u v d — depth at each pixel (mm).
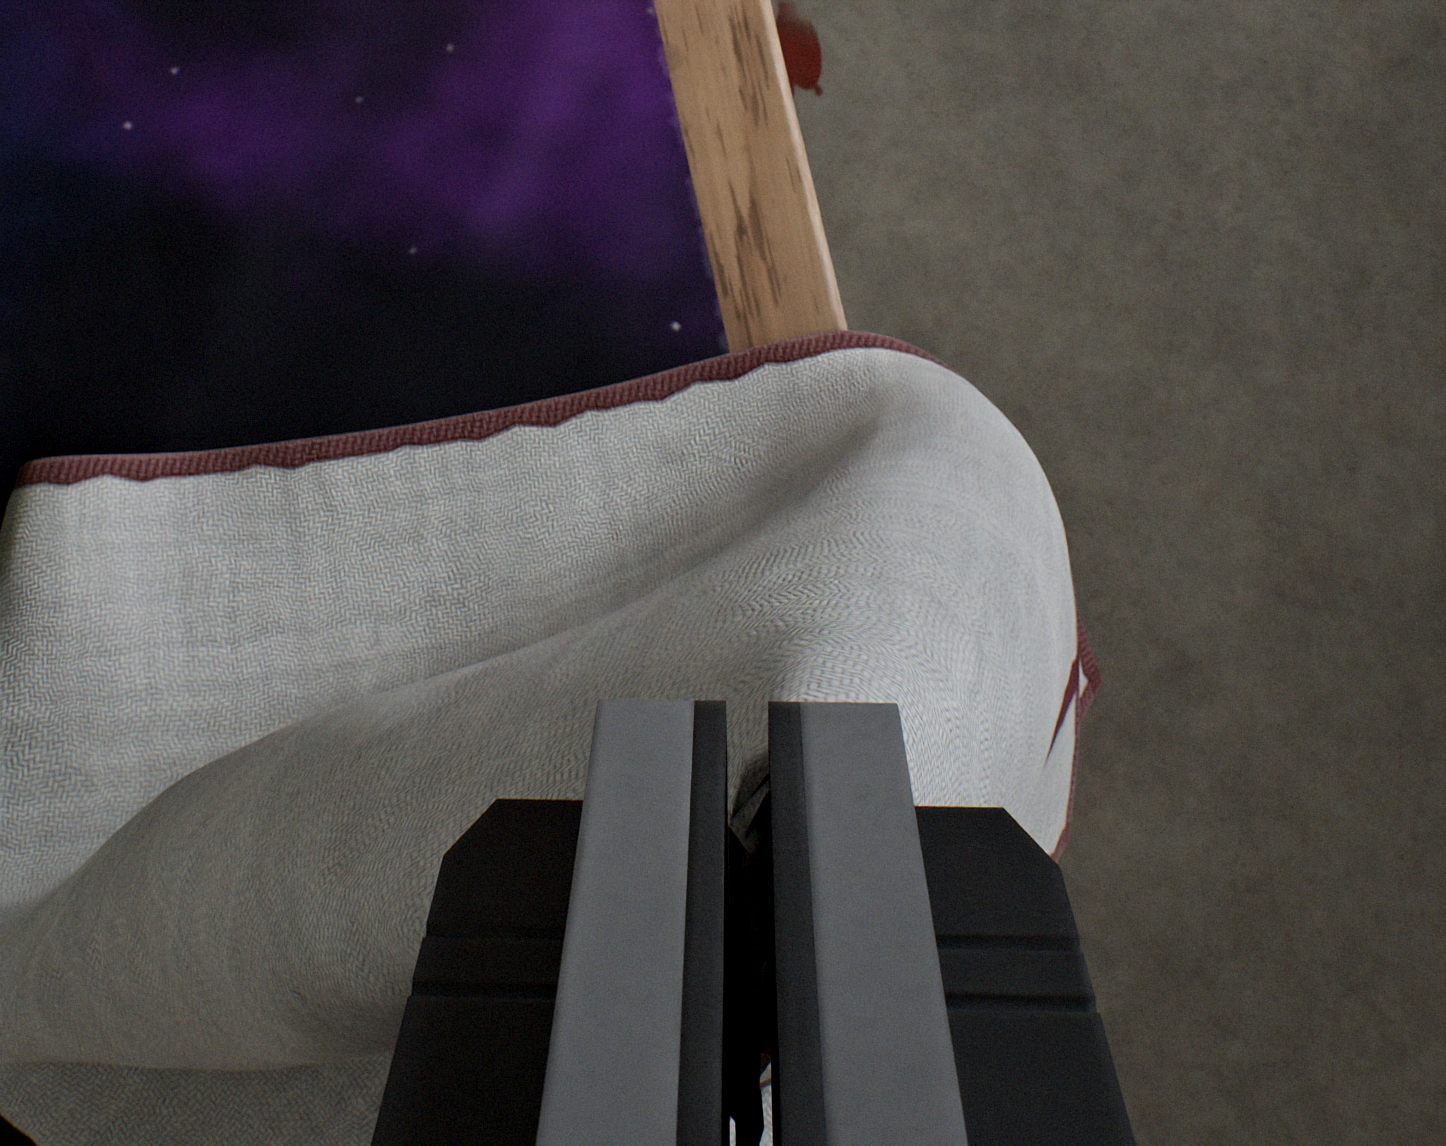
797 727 99
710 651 153
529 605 349
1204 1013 1017
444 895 92
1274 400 1129
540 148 384
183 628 348
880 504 236
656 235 379
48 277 372
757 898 92
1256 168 1177
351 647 349
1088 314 1143
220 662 347
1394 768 1062
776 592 170
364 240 377
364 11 393
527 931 90
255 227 377
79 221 376
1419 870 1045
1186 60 1199
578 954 81
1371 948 1031
